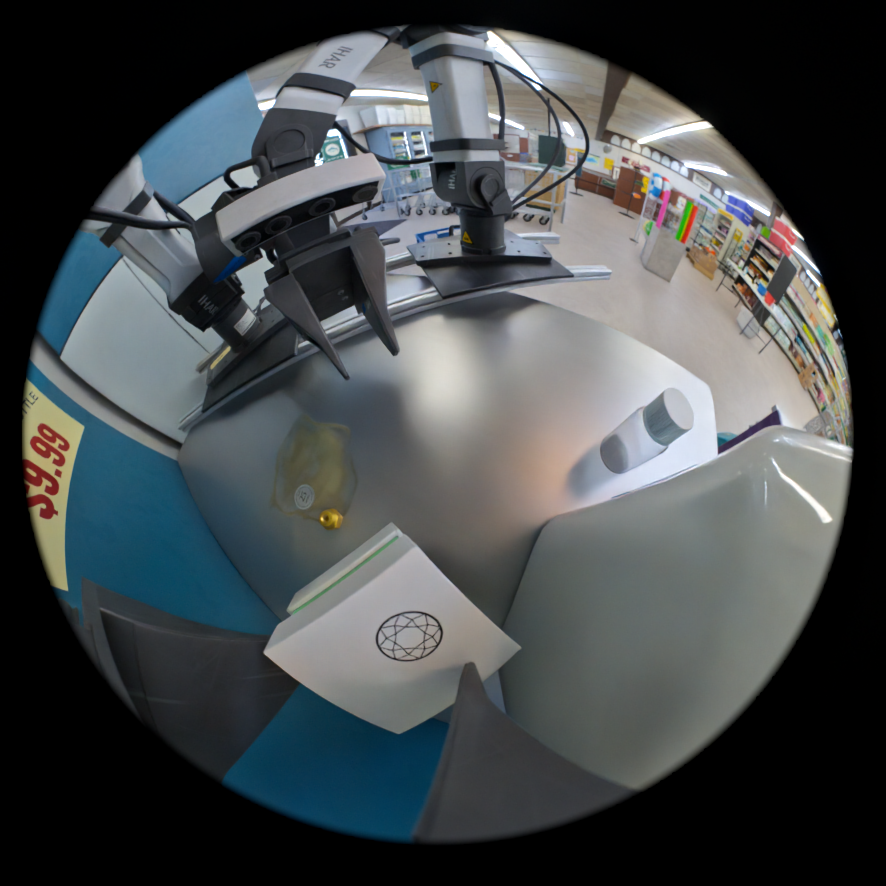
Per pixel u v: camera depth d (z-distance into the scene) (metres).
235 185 0.067
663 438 0.107
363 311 0.160
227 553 0.182
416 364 0.242
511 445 0.195
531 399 0.209
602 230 2.239
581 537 0.088
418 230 2.400
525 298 0.268
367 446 0.211
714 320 1.328
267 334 0.271
